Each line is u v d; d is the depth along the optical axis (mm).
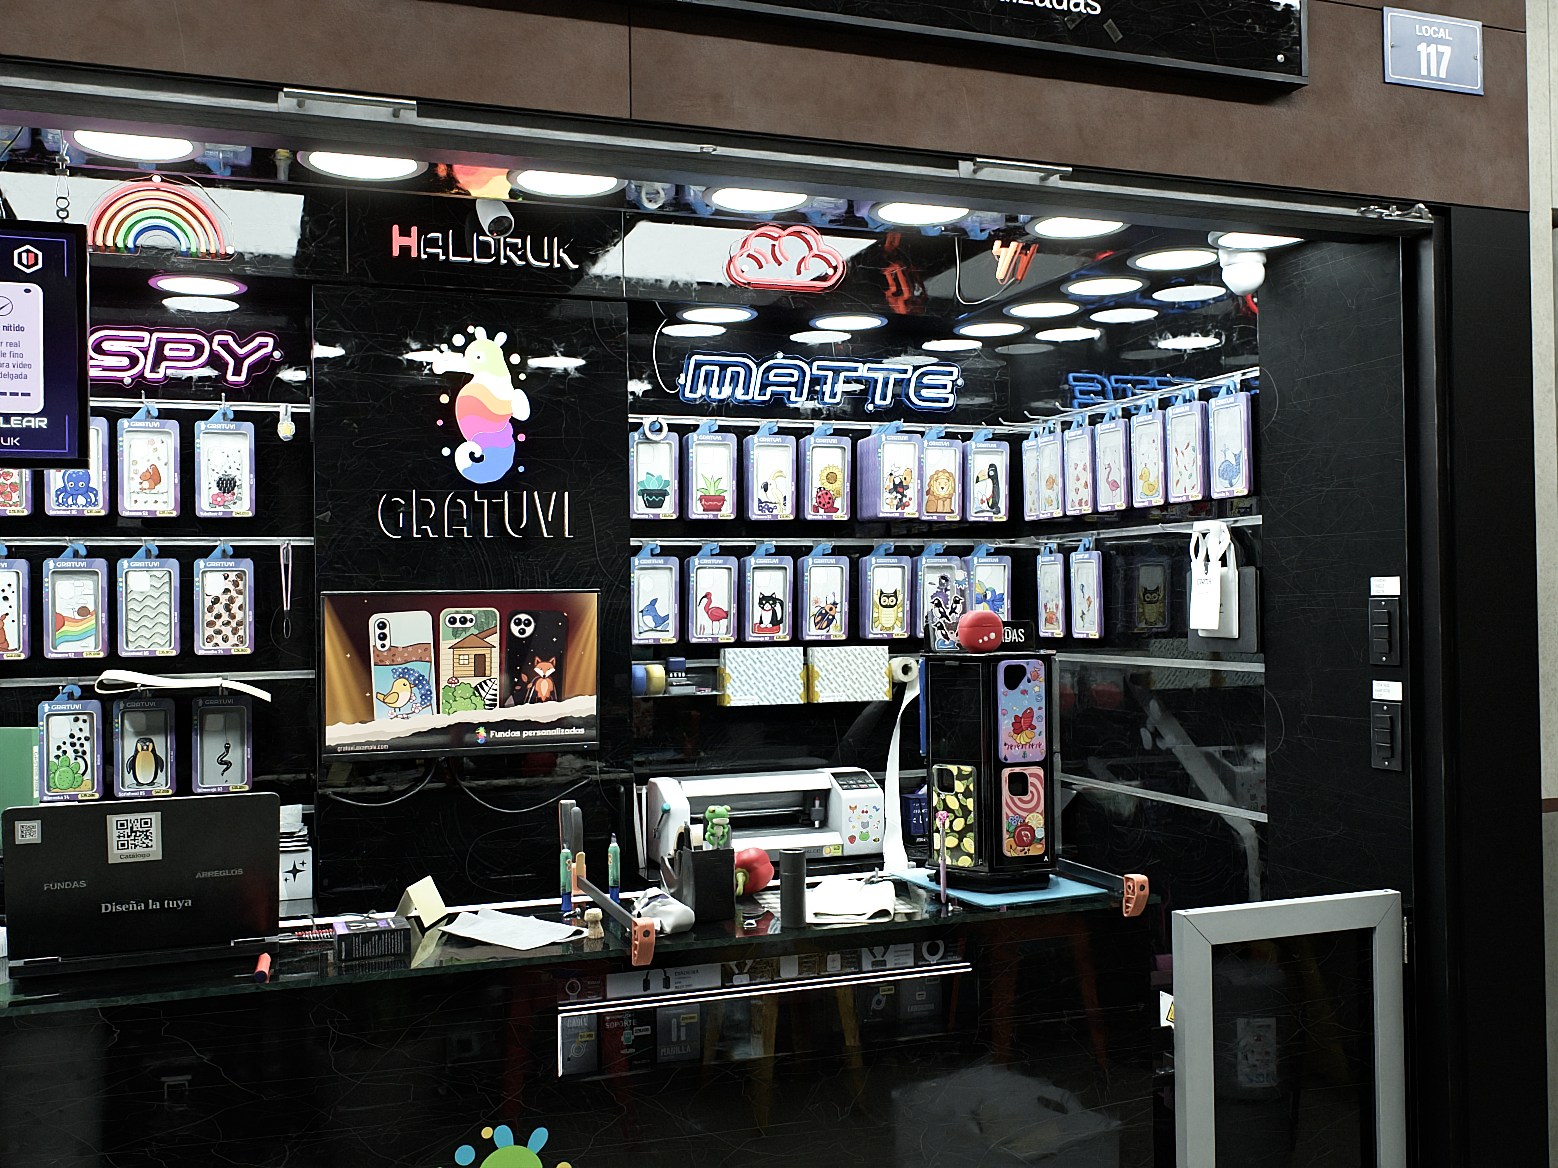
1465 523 2348
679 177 2126
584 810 3140
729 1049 2089
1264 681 2820
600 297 3184
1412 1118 2421
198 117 1750
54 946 1858
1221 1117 2306
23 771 2693
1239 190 2226
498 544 3086
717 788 3270
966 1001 2205
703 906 2125
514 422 3102
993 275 3306
